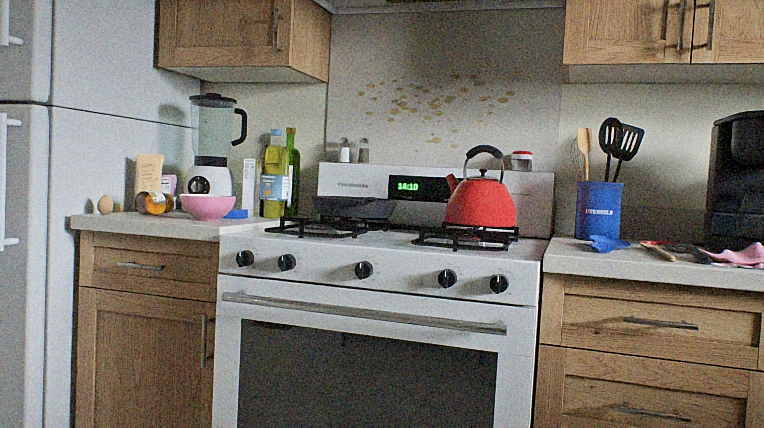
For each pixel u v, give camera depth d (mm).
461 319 1324
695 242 1766
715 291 1224
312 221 1557
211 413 1584
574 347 1320
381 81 2048
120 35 1826
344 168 2022
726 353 1221
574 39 1576
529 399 1329
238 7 1870
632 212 1814
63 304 1686
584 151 1675
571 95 1874
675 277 1212
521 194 1853
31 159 1562
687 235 1772
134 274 1650
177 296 1604
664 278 1218
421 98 2009
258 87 2192
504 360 1299
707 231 1567
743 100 1735
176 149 2117
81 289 1697
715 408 1237
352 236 1569
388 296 1372
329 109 2107
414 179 1950
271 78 2073
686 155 1784
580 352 1305
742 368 1224
